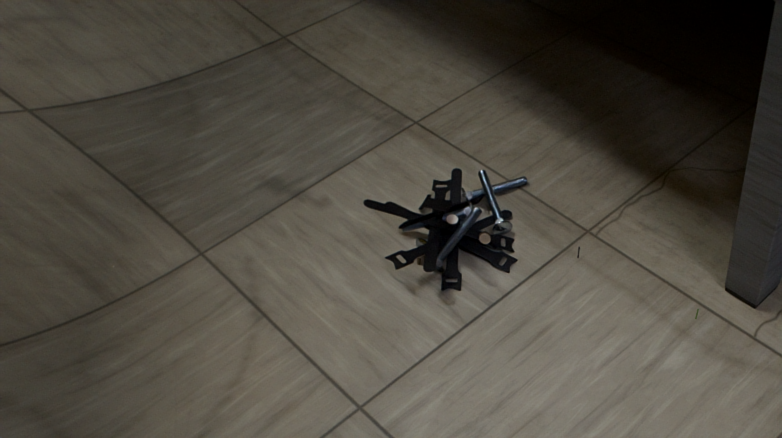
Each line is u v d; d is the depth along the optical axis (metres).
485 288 0.632
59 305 0.633
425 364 0.586
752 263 0.567
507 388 0.571
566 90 0.800
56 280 0.650
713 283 0.628
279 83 0.827
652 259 0.646
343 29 0.890
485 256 0.644
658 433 0.543
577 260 0.648
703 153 0.729
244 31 0.884
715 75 0.809
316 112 0.793
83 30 0.855
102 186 0.722
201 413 0.565
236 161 0.747
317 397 0.571
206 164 0.745
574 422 0.551
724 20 0.878
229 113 0.794
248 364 0.592
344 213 0.694
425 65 0.840
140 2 0.896
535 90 0.802
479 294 0.628
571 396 0.565
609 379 0.573
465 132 0.761
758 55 0.831
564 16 0.894
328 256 0.661
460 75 0.825
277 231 0.683
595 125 0.761
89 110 0.785
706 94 0.788
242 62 0.849
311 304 0.628
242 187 0.723
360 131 0.769
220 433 0.554
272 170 0.737
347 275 0.646
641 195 0.695
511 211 0.688
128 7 0.888
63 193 0.713
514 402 0.563
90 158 0.744
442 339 0.601
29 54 0.821
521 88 0.805
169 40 0.864
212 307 0.630
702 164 0.719
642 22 0.880
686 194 0.694
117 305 0.634
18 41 0.830
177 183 0.728
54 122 0.769
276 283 0.644
